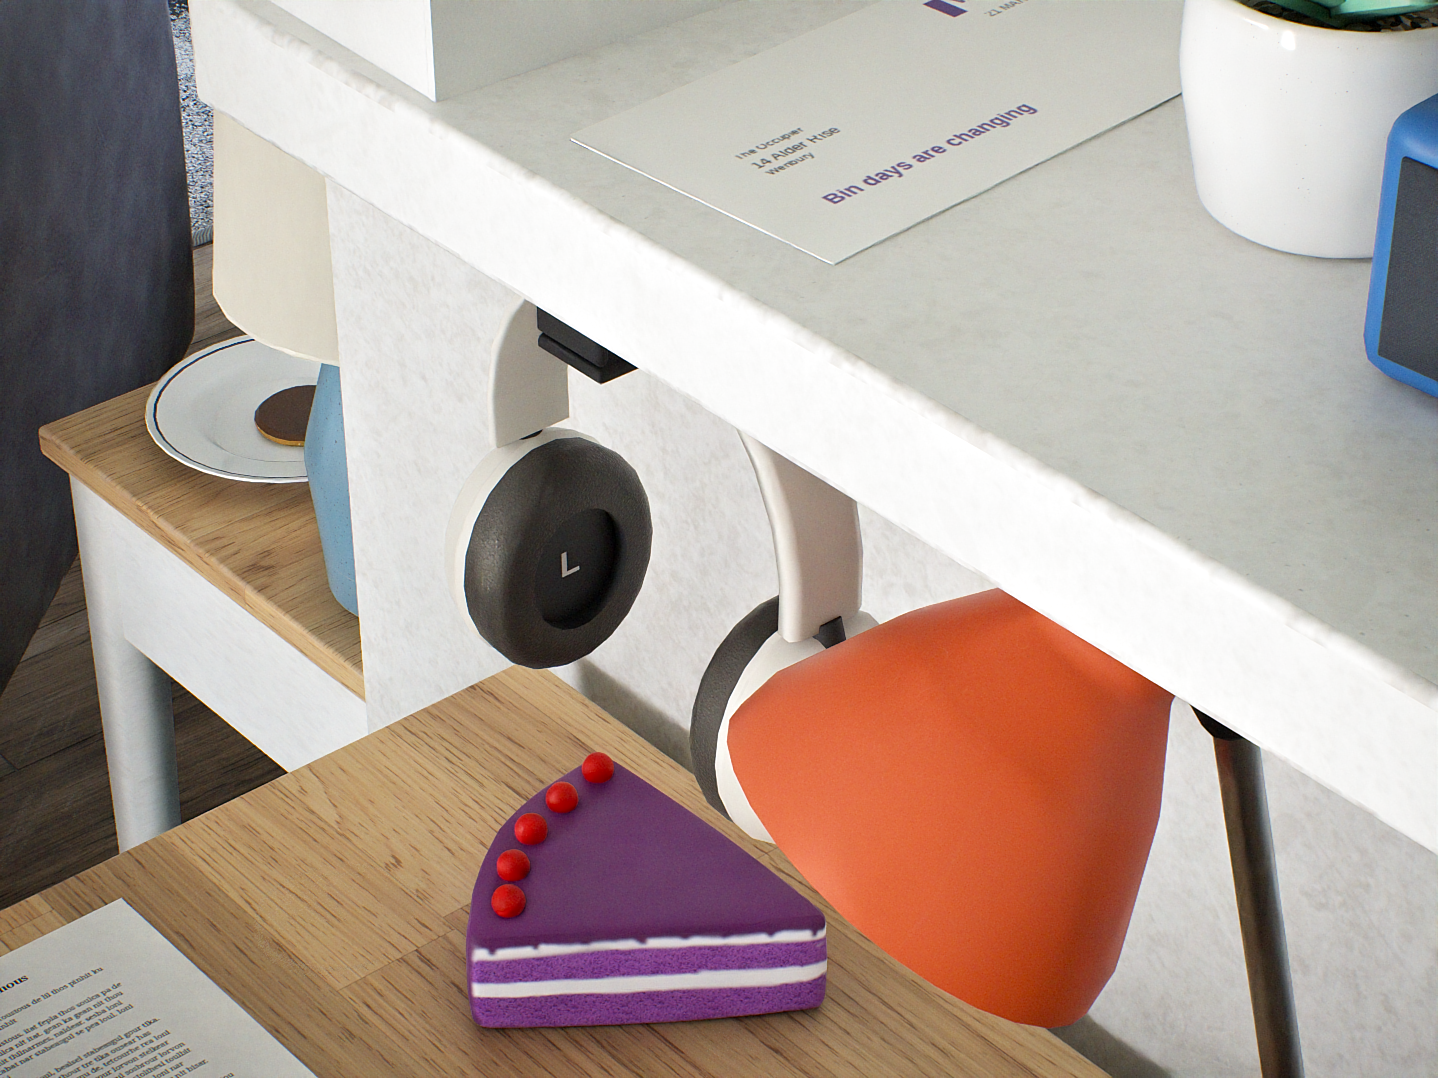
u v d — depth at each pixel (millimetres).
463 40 906
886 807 882
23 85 2144
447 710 1446
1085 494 744
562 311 883
